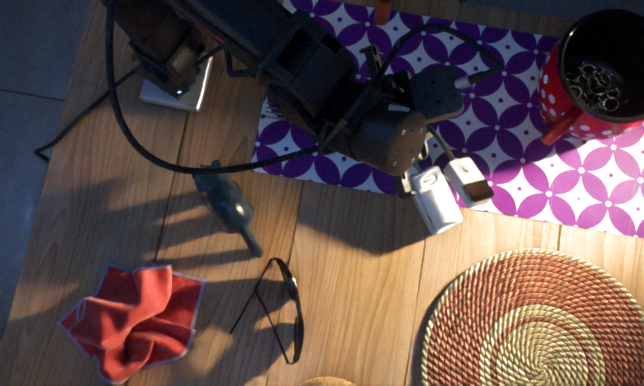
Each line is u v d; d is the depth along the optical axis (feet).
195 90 3.068
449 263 2.993
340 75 1.911
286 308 2.954
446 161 3.080
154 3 2.347
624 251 3.004
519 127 3.112
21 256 5.461
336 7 3.227
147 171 3.073
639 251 3.005
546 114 2.999
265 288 2.971
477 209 3.037
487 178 3.064
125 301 2.876
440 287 2.972
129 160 3.083
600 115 2.699
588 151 3.090
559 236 3.020
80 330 2.830
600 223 3.025
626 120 2.696
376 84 2.126
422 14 3.225
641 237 3.013
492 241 3.012
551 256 2.981
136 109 3.130
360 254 3.000
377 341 2.927
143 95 3.063
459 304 2.938
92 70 3.167
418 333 2.934
